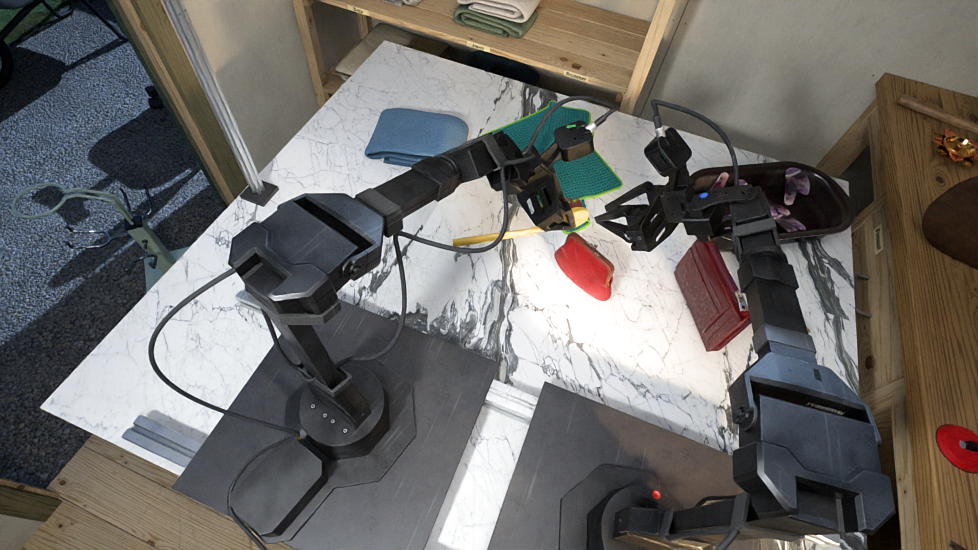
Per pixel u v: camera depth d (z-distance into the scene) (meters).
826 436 0.369
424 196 0.537
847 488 0.346
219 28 1.399
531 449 0.783
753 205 0.565
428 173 0.554
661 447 0.800
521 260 1.045
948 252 1.060
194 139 1.503
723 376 0.929
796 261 1.098
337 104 1.280
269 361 0.833
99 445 1.562
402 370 0.841
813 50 1.486
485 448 0.824
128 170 2.206
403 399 0.804
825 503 0.358
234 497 0.667
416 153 1.133
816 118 1.636
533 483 0.755
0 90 2.433
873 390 1.056
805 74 1.546
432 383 0.832
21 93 2.432
